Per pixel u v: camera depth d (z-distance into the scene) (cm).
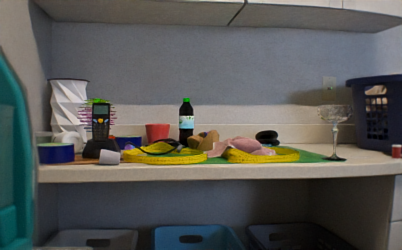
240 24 147.3
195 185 150.8
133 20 141.3
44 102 134.5
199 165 89.4
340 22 141.1
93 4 120.2
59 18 137.7
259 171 89.6
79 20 141.2
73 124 127.2
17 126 43.2
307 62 154.4
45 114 135.8
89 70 145.3
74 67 144.6
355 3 122.6
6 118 43.1
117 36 146.1
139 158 90.2
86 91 145.4
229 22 146.9
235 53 151.1
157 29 147.6
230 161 93.9
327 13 128.8
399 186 96.0
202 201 151.3
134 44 146.8
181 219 150.6
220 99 151.0
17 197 42.8
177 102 149.2
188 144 124.8
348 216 121.4
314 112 155.3
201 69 149.9
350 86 142.7
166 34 148.0
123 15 134.1
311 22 142.9
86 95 145.4
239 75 151.5
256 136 142.9
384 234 98.7
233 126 149.9
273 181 154.2
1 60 43.9
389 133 114.9
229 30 150.6
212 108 150.7
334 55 155.6
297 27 151.9
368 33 157.1
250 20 140.9
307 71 154.5
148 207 149.1
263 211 154.1
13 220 41.2
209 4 120.2
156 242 132.2
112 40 145.9
